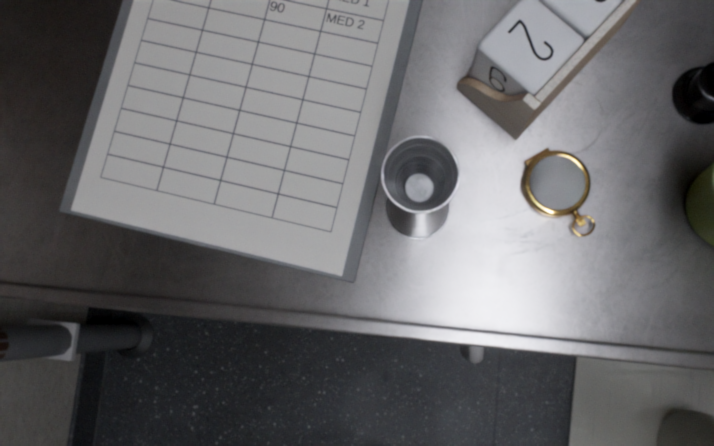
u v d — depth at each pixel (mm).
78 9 543
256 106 518
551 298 490
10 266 516
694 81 482
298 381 1377
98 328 1215
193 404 1383
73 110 531
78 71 536
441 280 496
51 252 516
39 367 1166
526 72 436
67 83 535
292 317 490
